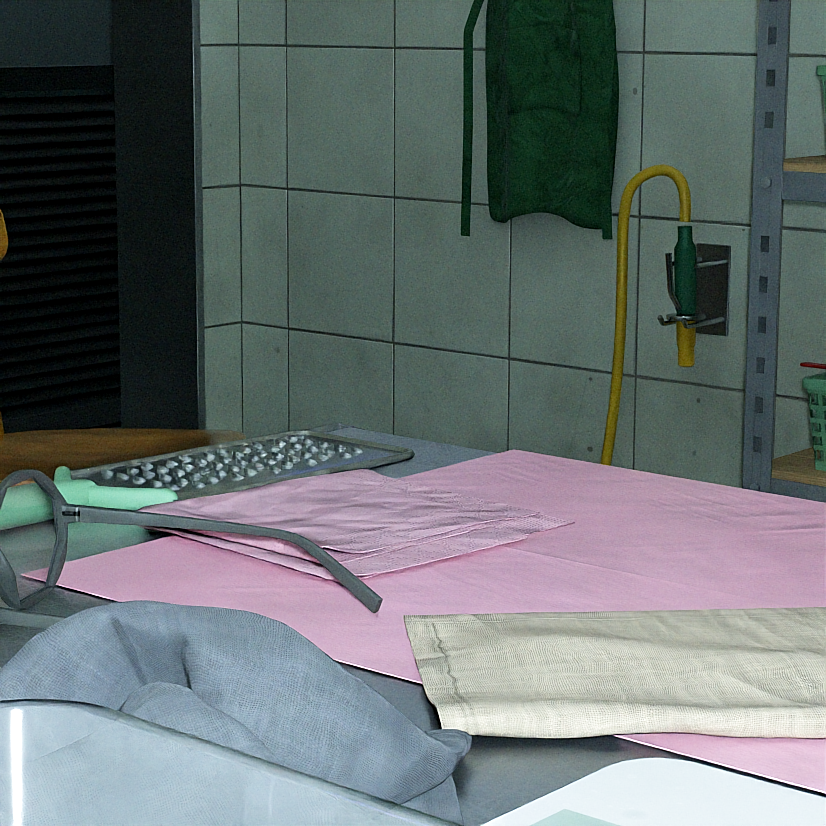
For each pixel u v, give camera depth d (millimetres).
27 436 3062
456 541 892
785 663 707
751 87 3109
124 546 895
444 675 709
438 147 3513
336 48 3631
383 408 3677
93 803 530
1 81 5058
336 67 3636
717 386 3223
